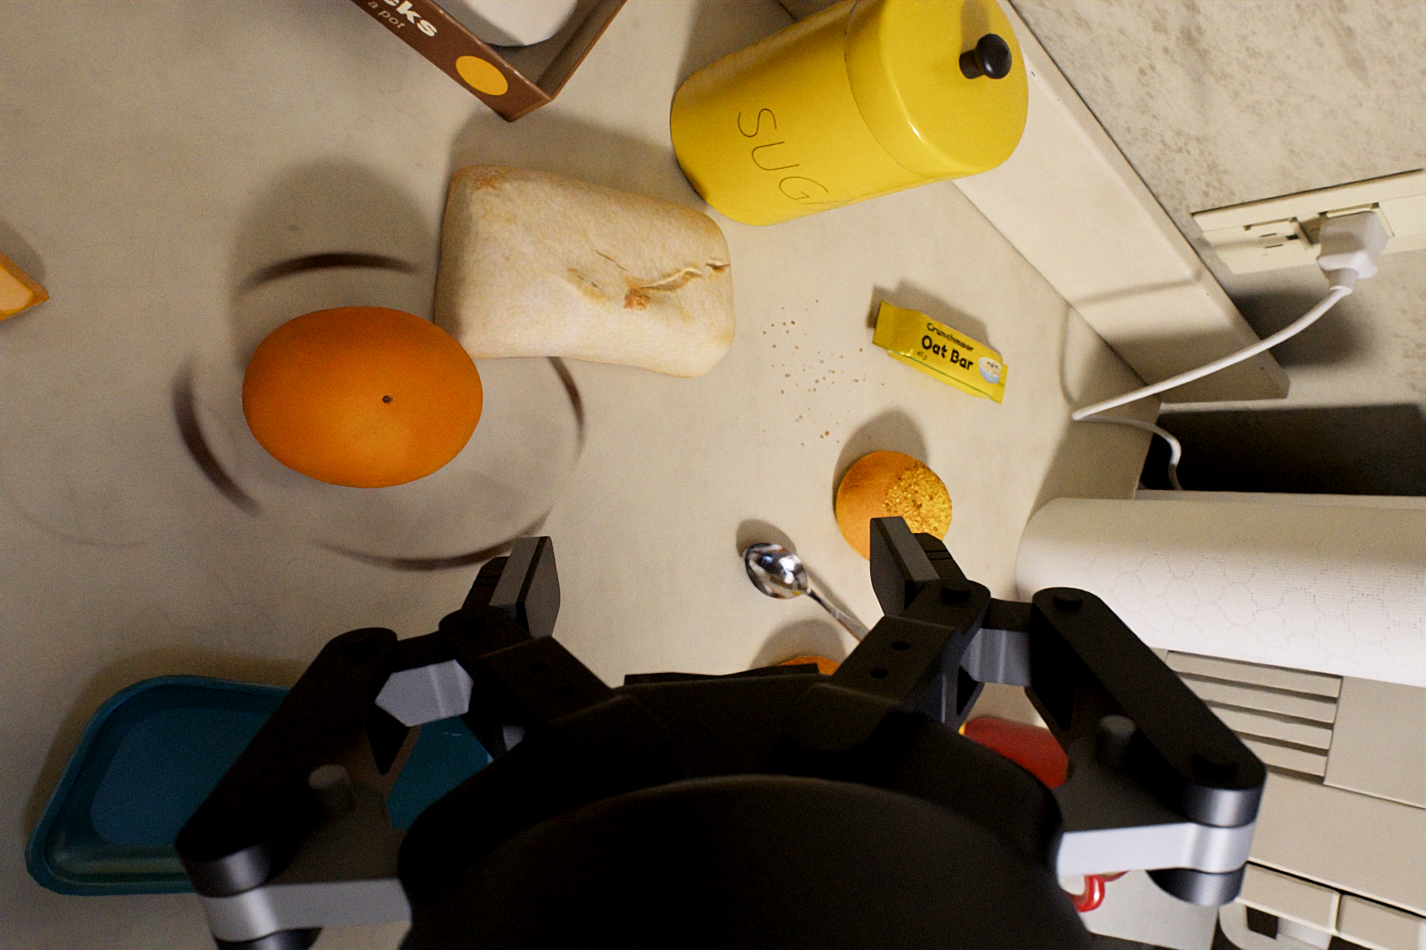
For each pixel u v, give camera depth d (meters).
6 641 0.267
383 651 0.159
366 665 0.155
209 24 0.300
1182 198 0.557
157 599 0.291
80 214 0.278
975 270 0.577
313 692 0.148
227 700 0.297
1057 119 0.481
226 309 0.304
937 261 0.552
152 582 0.290
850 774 0.119
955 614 0.163
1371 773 0.567
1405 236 0.525
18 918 0.270
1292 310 0.629
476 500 0.362
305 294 0.320
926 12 0.342
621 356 0.371
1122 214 0.538
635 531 0.411
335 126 0.326
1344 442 0.781
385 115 0.337
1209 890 0.124
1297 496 0.688
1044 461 0.630
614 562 0.404
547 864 0.083
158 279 0.291
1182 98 0.484
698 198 0.433
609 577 0.402
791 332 0.473
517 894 0.082
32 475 0.271
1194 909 0.930
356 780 0.142
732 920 0.072
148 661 0.290
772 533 0.465
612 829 0.085
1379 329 0.620
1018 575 0.606
